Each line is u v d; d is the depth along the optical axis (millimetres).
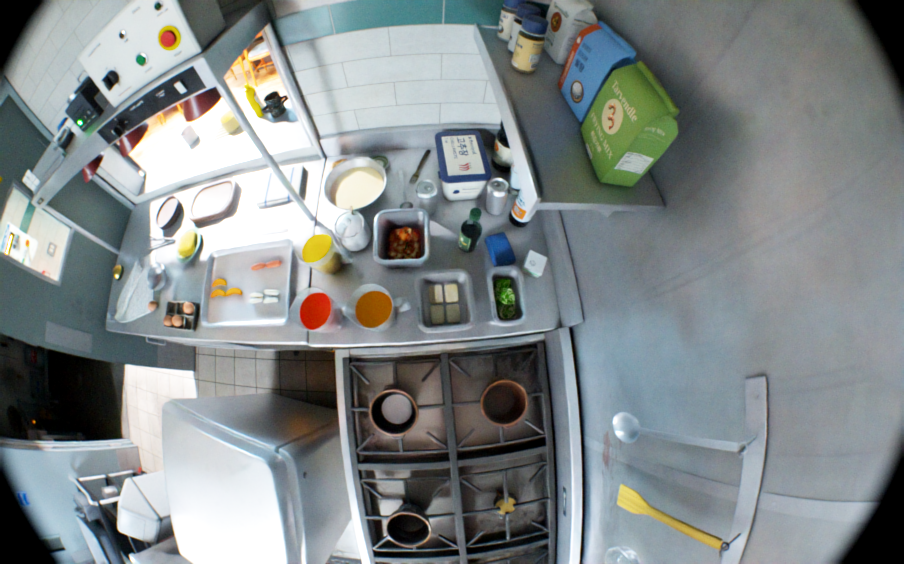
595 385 667
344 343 781
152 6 126
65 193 409
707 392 300
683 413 345
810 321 132
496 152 936
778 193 174
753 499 133
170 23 182
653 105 261
